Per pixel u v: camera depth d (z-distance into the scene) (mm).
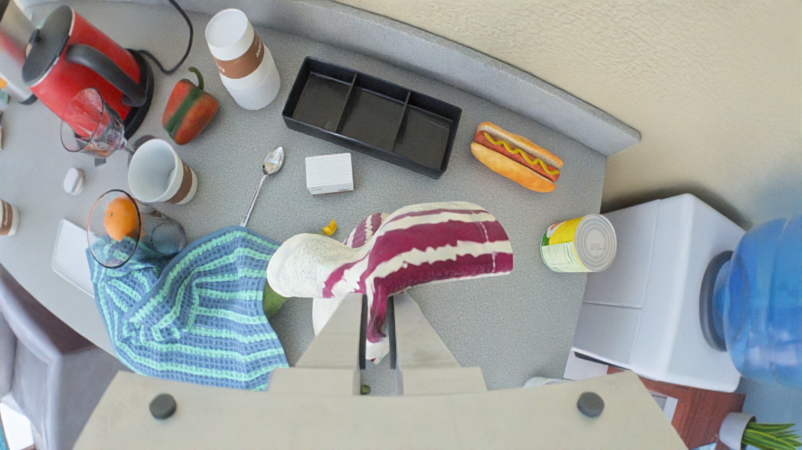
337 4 455
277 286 195
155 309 394
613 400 66
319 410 64
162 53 499
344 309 121
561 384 71
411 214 149
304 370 85
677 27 294
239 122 508
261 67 439
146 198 405
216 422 57
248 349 432
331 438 58
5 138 421
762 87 283
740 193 514
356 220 517
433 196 537
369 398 67
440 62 505
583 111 493
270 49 527
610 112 496
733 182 497
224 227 489
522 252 547
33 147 439
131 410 54
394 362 107
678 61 337
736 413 935
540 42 418
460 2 399
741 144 400
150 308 391
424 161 537
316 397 66
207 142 497
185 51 506
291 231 502
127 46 490
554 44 411
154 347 427
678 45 316
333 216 513
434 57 497
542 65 460
